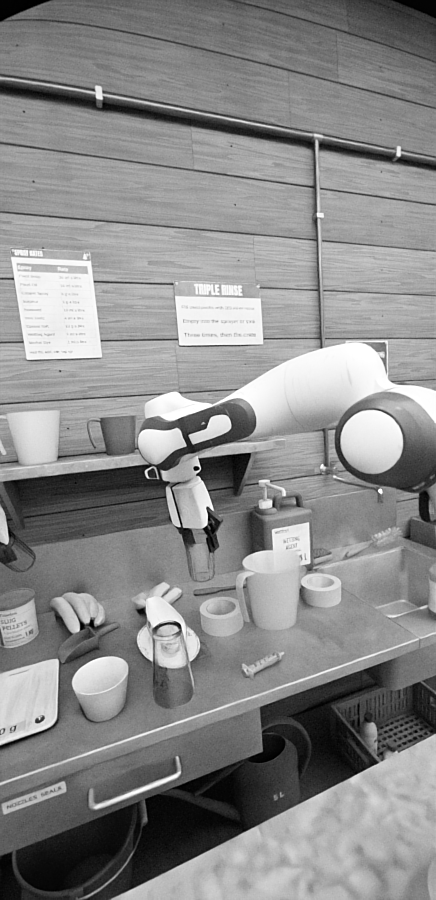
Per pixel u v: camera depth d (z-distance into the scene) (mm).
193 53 1094
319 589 1064
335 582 1098
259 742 780
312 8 1191
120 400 1156
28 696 768
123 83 1044
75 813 663
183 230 1151
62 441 1116
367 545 1426
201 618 993
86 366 1111
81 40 996
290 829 600
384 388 448
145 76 1060
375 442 377
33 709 731
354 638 906
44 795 639
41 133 996
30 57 963
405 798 633
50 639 1003
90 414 1132
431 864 529
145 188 1099
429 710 1413
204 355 1226
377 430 375
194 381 1227
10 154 979
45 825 647
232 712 733
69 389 1104
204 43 1099
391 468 379
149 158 1092
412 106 1362
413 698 1483
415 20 1321
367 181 1341
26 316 1036
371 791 649
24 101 973
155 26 1050
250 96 1165
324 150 1270
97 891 811
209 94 1124
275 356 1311
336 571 1347
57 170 1019
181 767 696
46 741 675
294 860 558
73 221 1048
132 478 1201
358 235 1358
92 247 1073
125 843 888
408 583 1445
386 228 1394
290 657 856
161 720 703
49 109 994
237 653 886
